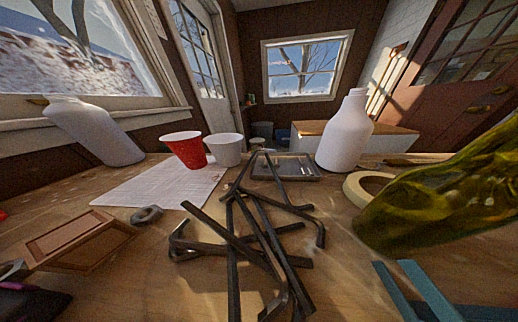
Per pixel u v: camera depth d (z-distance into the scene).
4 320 0.076
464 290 0.097
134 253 0.134
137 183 0.253
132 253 0.134
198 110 0.831
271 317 0.084
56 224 0.173
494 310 0.085
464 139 0.836
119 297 0.103
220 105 1.335
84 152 0.337
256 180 0.243
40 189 0.254
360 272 0.110
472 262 0.112
